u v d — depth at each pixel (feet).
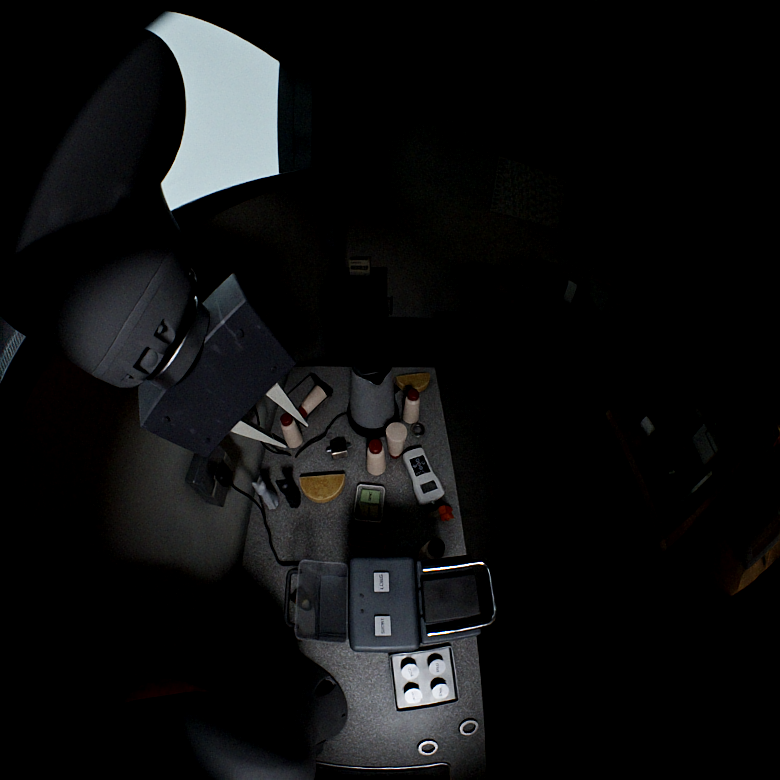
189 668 0.609
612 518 2.942
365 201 6.671
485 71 3.835
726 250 3.817
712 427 2.455
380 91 4.410
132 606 0.450
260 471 2.321
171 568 0.880
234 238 1.707
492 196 6.595
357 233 7.325
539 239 7.475
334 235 4.699
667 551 3.723
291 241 3.099
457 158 5.857
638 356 8.532
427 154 5.791
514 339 9.738
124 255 0.183
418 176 6.243
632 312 8.687
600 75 1.796
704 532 3.569
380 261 8.011
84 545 0.297
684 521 1.830
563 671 2.535
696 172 2.192
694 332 7.404
